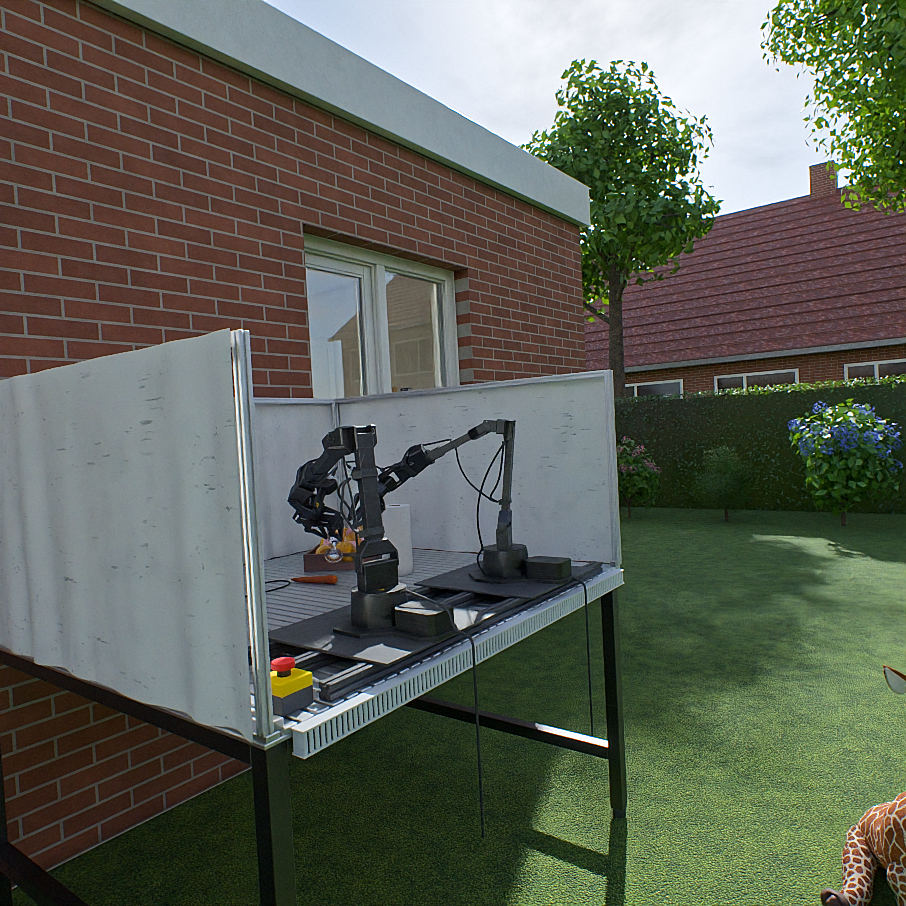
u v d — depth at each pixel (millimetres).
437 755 2634
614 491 2132
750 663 3437
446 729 2861
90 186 2184
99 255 2201
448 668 1359
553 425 2278
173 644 1154
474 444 2483
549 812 2203
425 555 2508
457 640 1457
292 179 2843
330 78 2945
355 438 1484
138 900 1881
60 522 1368
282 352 2780
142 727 2276
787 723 2747
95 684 1352
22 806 1986
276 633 1462
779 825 2067
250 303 2661
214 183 2546
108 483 1234
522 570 1871
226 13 2534
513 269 4218
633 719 2860
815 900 1741
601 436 2181
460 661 1395
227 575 1049
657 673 3368
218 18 2506
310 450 2796
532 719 2914
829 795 2214
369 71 3141
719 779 2349
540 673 3454
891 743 2537
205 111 2523
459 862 1972
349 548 2326
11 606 1534
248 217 2663
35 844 2010
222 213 2570
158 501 1154
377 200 3253
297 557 2622
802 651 3570
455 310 3898
